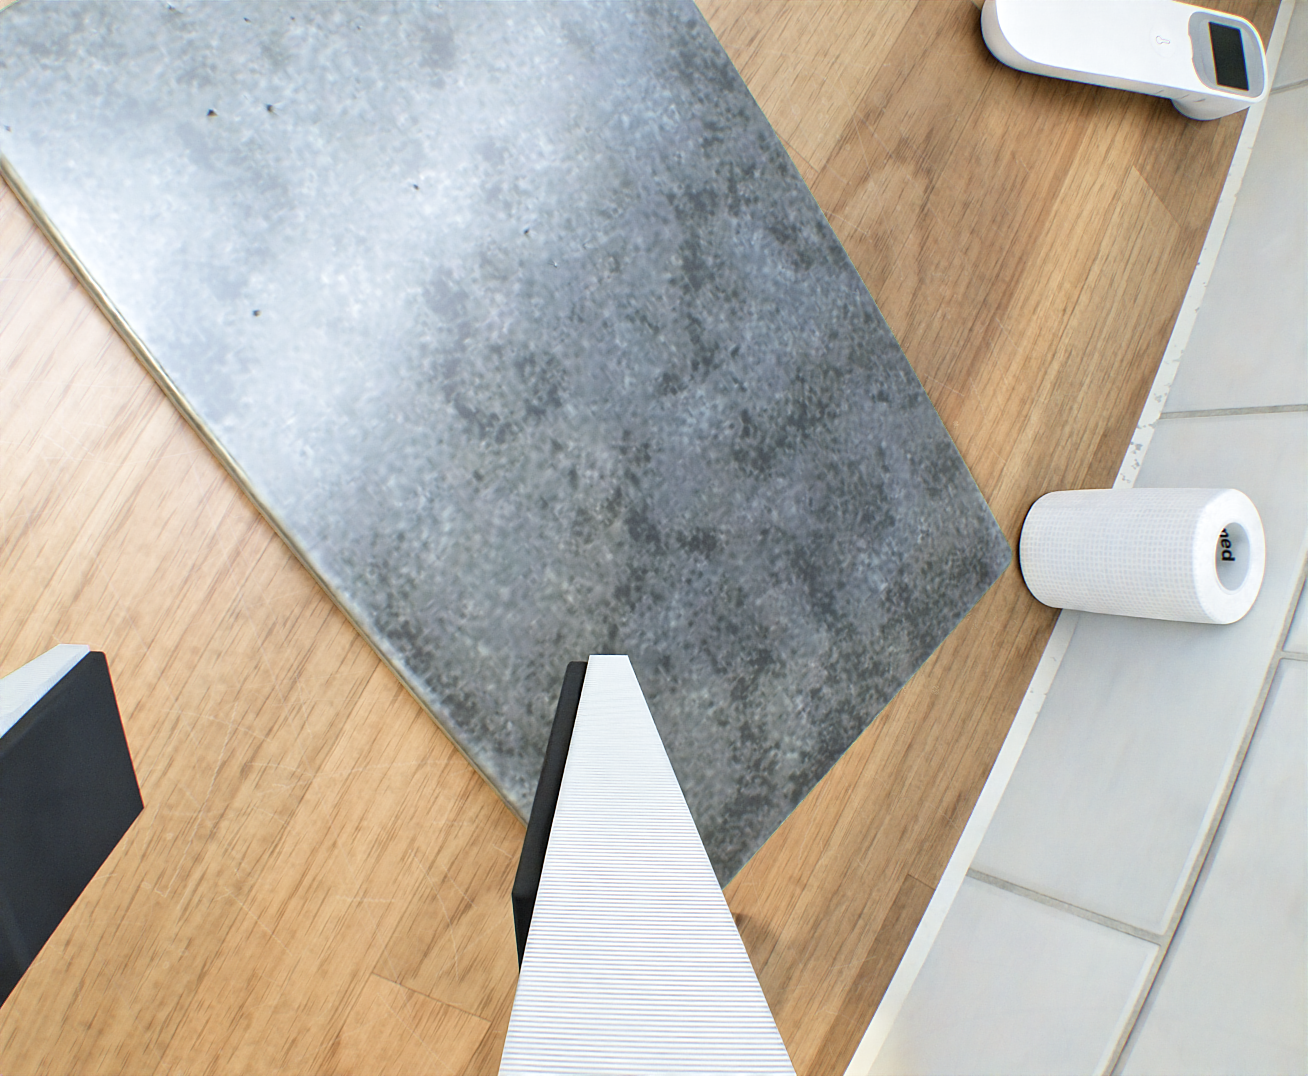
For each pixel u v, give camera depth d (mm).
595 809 74
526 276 274
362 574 258
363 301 254
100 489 239
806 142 332
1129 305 415
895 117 350
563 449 282
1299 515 344
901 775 365
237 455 242
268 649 261
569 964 60
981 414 375
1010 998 336
